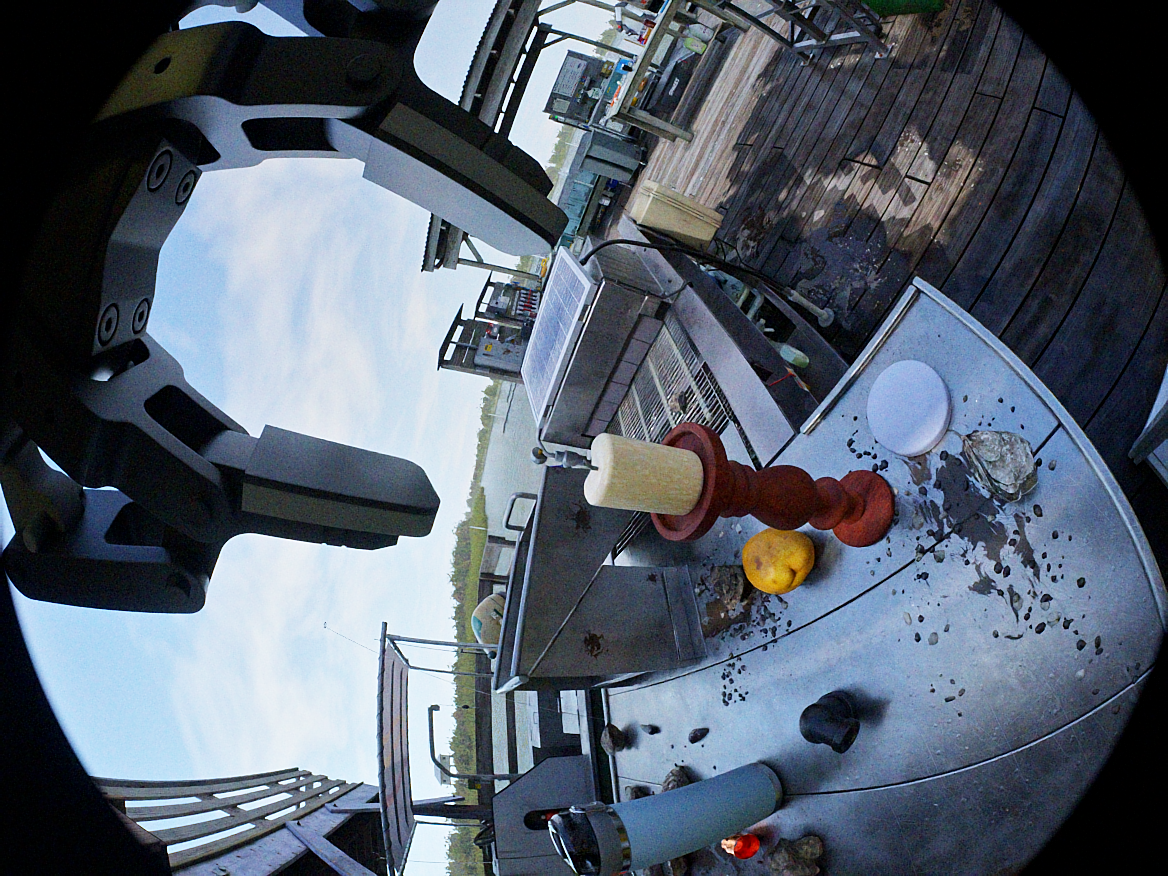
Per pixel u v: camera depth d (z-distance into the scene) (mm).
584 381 882
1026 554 115
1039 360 417
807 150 1293
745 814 211
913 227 803
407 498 59
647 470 178
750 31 1598
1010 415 143
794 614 328
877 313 1015
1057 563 87
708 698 411
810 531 338
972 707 113
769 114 1561
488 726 3911
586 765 1630
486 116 3267
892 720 176
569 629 439
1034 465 115
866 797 153
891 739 166
